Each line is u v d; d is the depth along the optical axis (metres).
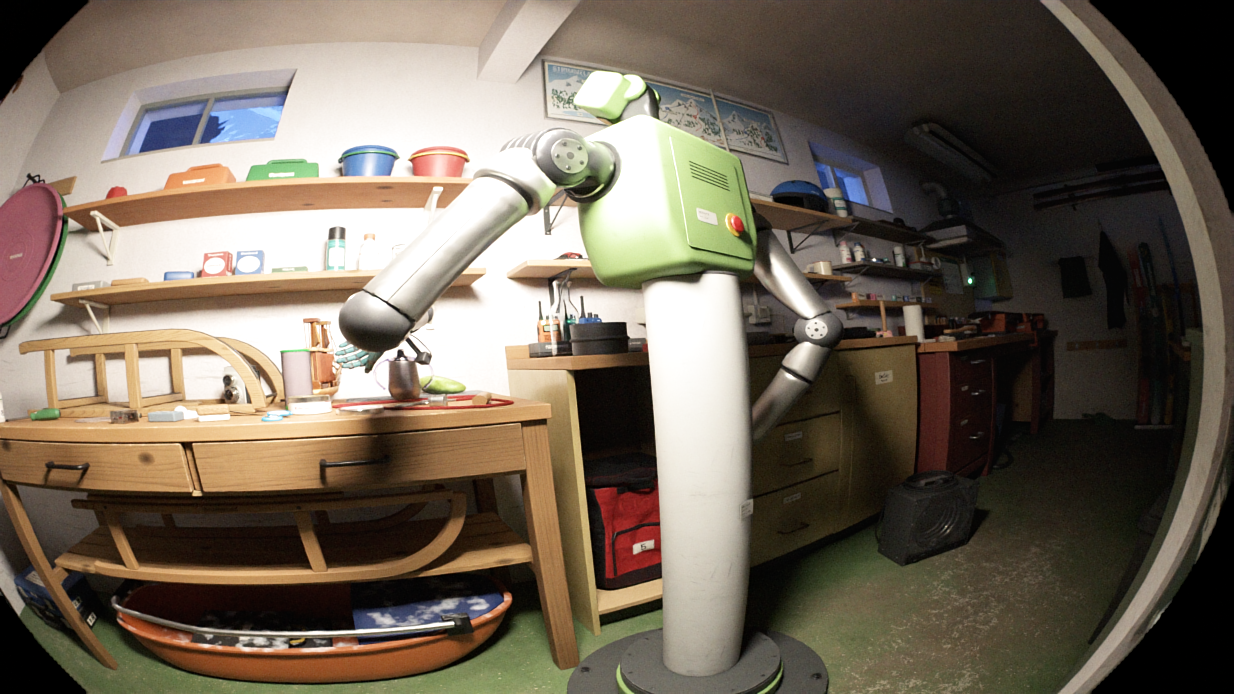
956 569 1.030
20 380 0.726
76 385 0.860
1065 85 1.047
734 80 1.781
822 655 0.790
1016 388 2.493
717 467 0.680
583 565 1.061
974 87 1.432
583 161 0.624
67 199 0.810
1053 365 2.547
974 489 1.188
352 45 1.243
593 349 1.056
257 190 0.986
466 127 1.426
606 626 1.093
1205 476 0.069
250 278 0.976
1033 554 0.921
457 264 0.573
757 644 0.765
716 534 0.678
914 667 0.620
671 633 0.710
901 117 1.957
